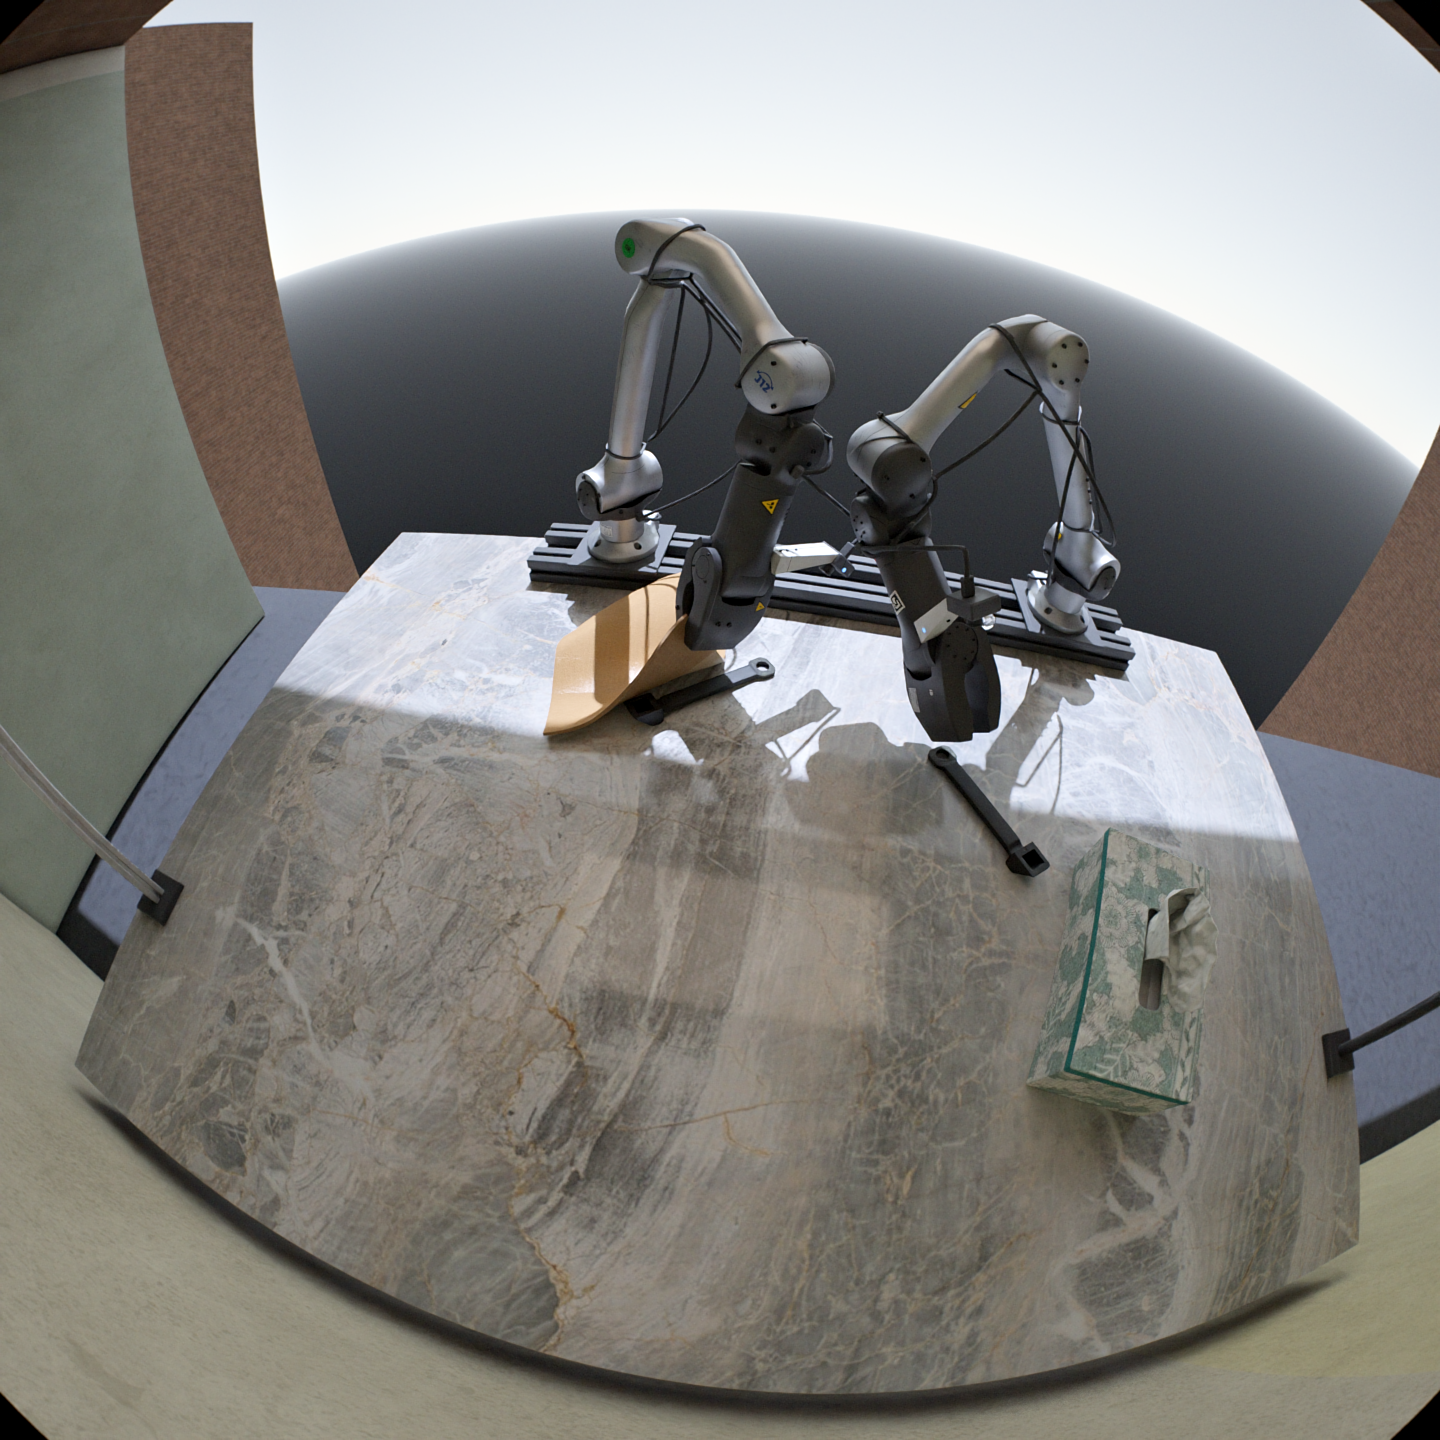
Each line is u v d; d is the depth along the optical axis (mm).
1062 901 561
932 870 589
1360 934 1270
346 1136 374
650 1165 395
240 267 5811
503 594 867
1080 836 615
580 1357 270
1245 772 682
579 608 847
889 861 596
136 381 1166
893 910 560
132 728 1520
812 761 680
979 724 607
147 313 1079
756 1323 301
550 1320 292
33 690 1038
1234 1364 143
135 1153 289
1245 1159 333
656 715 694
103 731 1375
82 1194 154
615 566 839
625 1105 430
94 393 1005
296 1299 227
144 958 437
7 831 926
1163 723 742
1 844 895
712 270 467
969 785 648
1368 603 6833
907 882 580
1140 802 647
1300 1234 245
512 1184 372
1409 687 5718
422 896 545
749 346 485
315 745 662
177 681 1738
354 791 622
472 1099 419
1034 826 625
